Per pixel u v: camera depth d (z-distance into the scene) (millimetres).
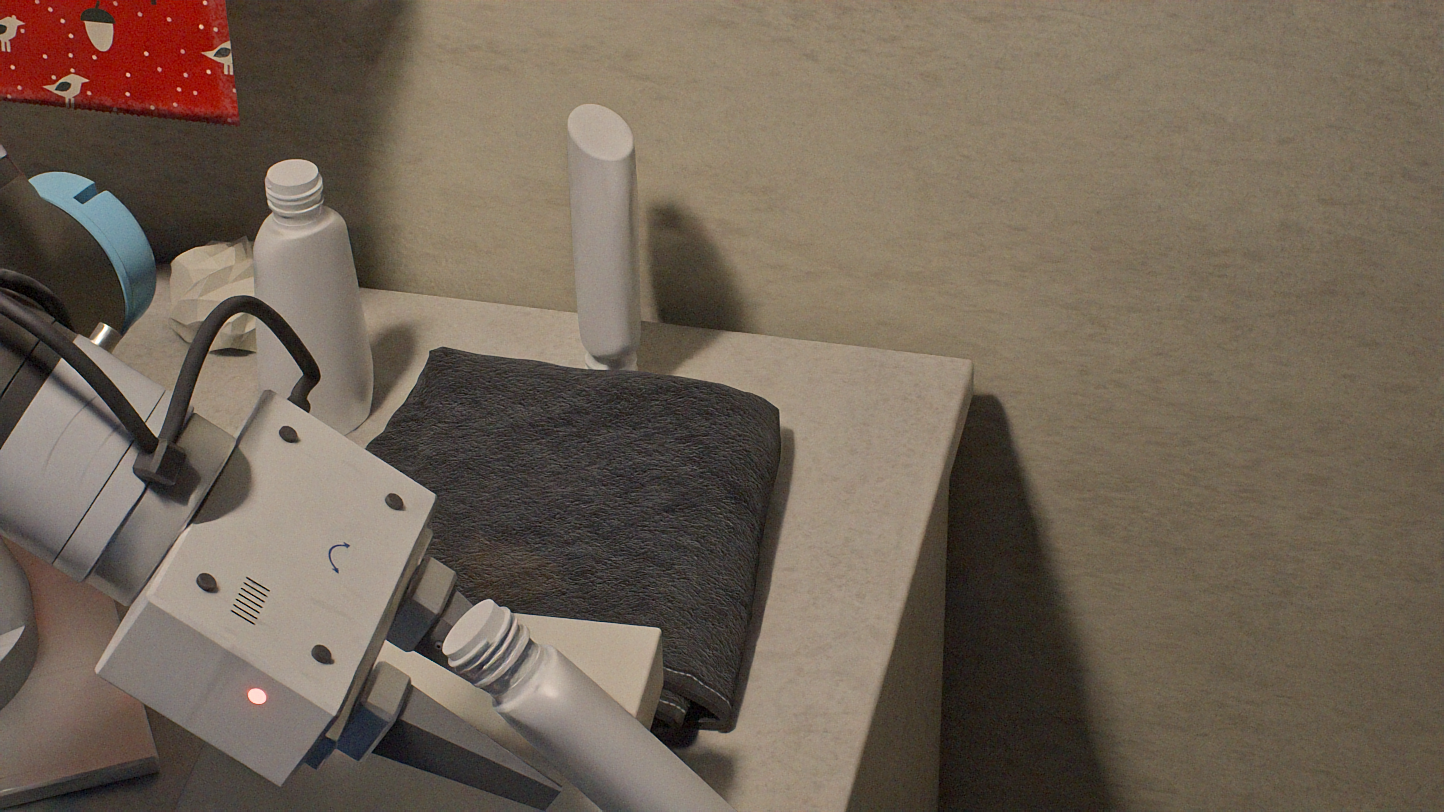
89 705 1242
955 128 1396
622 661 1142
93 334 939
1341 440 1448
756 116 1416
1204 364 1440
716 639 1251
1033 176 1402
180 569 897
